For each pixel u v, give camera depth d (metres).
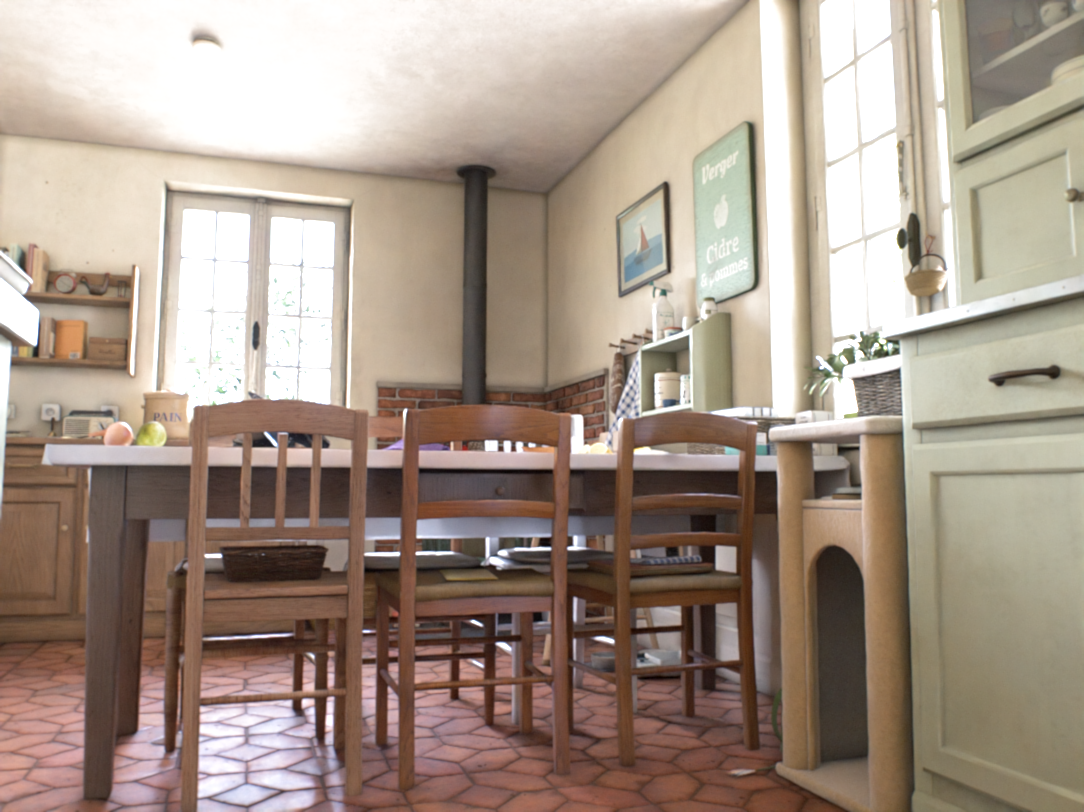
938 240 2.481
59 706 2.691
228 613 1.917
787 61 3.144
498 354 5.137
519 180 5.104
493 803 1.895
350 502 2.019
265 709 2.694
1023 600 1.435
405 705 2.011
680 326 3.635
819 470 2.506
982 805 1.512
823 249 2.985
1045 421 1.424
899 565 1.777
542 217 5.310
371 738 2.389
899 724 1.745
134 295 4.345
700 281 3.445
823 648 2.102
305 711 2.676
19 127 4.300
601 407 4.350
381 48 3.555
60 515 3.874
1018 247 1.647
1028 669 1.419
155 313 4.546
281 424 1.938
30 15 3.267
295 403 1.947
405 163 4.833
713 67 3.439
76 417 4.201
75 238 4.452
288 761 2.179
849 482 2.504
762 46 3.115
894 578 1.773
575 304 4.809
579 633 2.529
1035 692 1.404
